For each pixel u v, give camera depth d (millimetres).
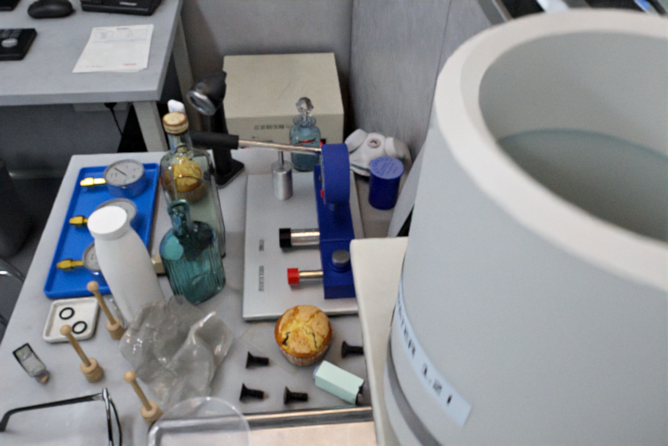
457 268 148
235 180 902
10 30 1296
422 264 172
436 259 159
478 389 168
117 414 610
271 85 1635
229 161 882
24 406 629
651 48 181
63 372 659
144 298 654
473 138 133
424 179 163
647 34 178
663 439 153
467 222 136
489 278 137
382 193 832
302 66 1713
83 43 1299
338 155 707
